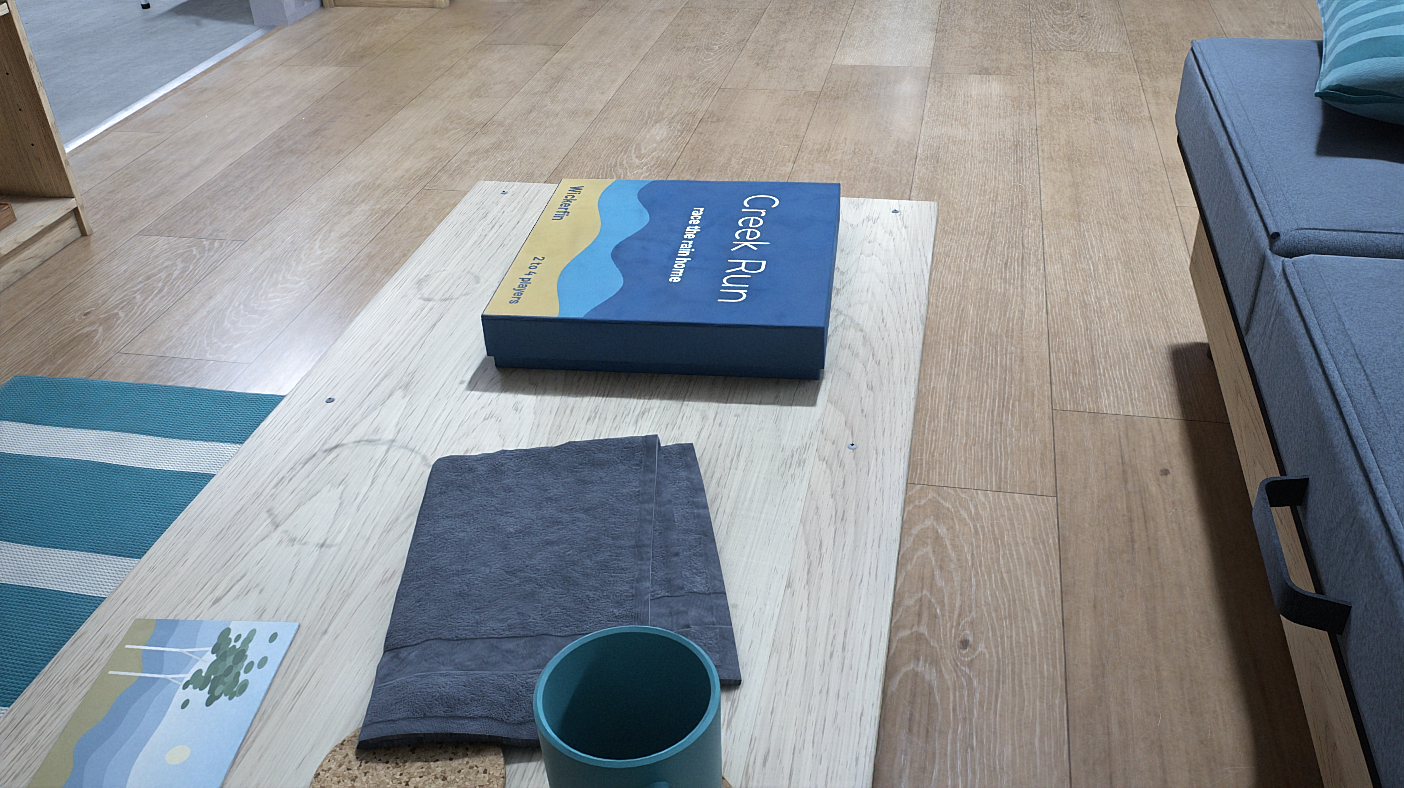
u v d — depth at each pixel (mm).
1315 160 1157
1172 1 3091
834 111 2516
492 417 887
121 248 2114
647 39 3003
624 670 565
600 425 872
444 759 614
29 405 1673
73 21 3438
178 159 2465
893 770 1092
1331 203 1080
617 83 2730
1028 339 1713
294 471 842
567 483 789
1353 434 801
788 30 3014
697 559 733
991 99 2537
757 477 812
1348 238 1034
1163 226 1997
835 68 2750
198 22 3352
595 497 775
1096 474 1445
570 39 3034
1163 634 1218
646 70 2799
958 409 1574
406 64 2926
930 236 1106
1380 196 1085
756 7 3201
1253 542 1328
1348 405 826
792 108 2543
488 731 617
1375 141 1187
